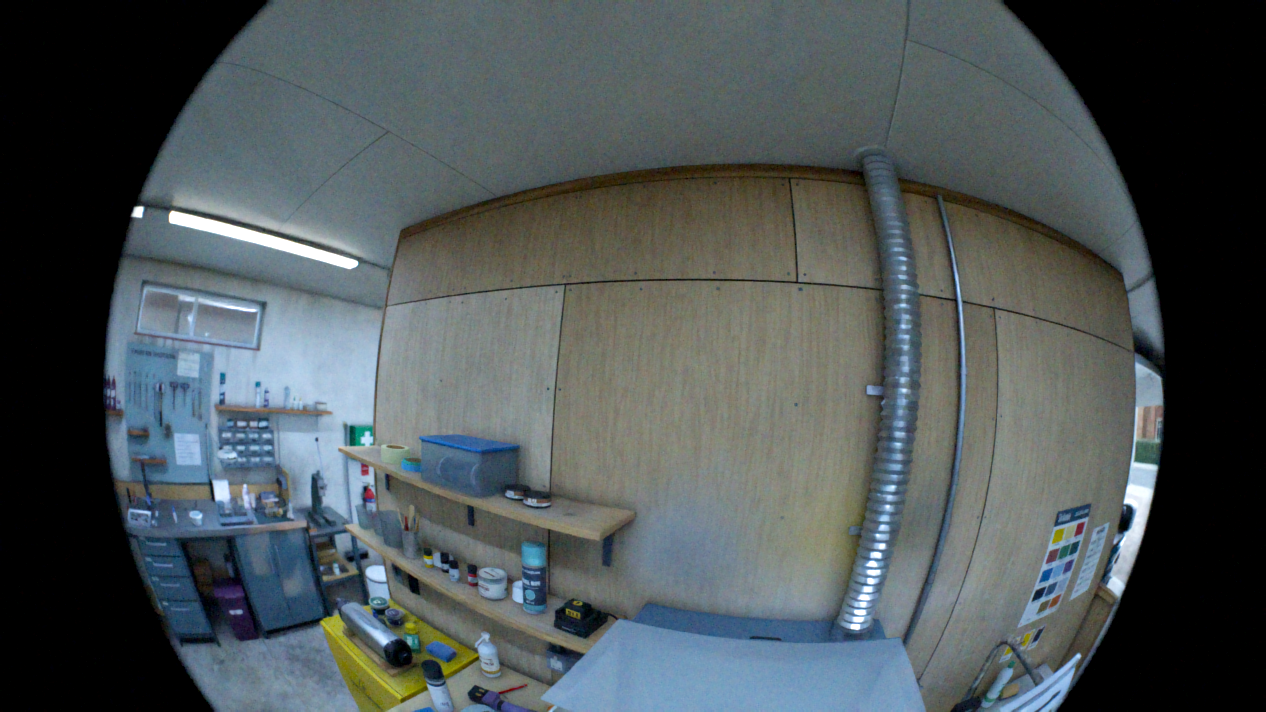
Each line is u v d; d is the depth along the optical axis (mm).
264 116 366
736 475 911
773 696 654
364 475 2959
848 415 827
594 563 1020
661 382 985
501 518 1130
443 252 1288
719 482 923
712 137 833
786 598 841
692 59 549
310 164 716
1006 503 622
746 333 921
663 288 996
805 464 857
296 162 667
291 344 2155
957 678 568
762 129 759
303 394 2310
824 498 834
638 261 1022
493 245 1199
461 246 1254
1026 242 599
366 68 424
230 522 1130
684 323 973
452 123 745
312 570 1762
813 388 861
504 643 1122
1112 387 382
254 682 584
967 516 677
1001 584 581
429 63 490
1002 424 653
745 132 787
